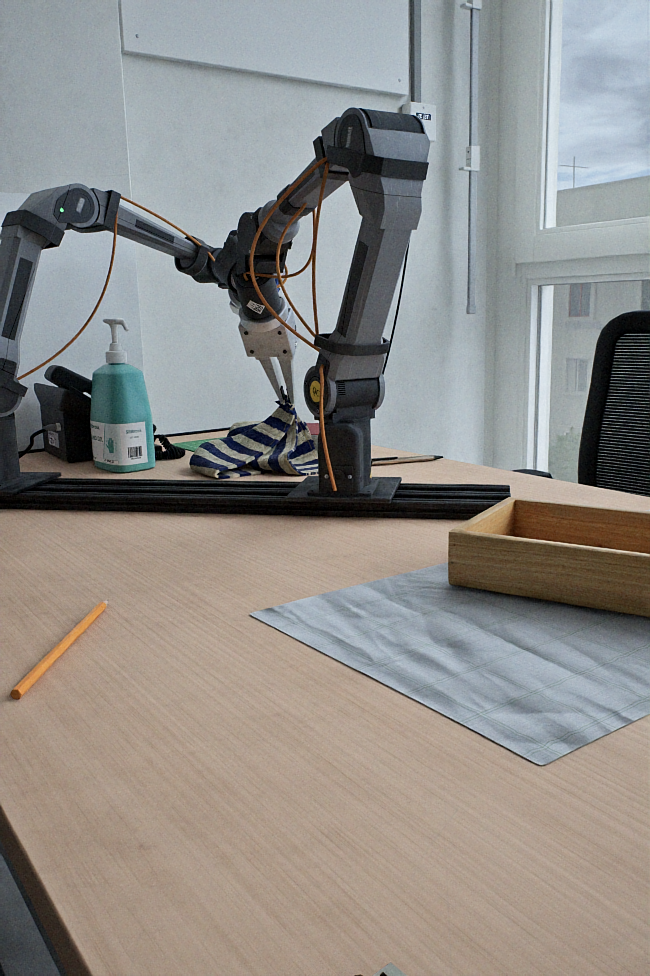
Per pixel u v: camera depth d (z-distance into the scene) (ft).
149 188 5.579
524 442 7.576
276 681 1.821
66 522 3.284
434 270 7.126
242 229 3.643
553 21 6.789
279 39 5.879
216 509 3.347
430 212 6.999
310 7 5.978
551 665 1.855
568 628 2.063
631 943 1.050
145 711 1.701
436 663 1.882
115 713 1.696
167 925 1.104
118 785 1.436
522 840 1.257
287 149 6.128
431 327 7.210
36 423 5.069
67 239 4.999
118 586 2.490
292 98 6.085
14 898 4.691
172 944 1.070
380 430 7.067
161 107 5.538
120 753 1.540
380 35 6.356
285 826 1.308
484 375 7.675
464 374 7.527
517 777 1.425
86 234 5.059
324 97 6.237
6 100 4.750
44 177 4.936
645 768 1.441
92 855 1.251
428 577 2.482
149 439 4.321
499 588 2.291
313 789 1.407
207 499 3.346
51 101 4.890
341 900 1.141
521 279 6.812
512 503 2.687
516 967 1.017
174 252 4.230
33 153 4.879
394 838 1.271
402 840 1.266
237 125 5.870
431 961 1.030
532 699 1.698
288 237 3.539
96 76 5.014
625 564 2.087
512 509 2.692
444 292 7.232
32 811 1.367
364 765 1.476
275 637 2.067
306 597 2.348
